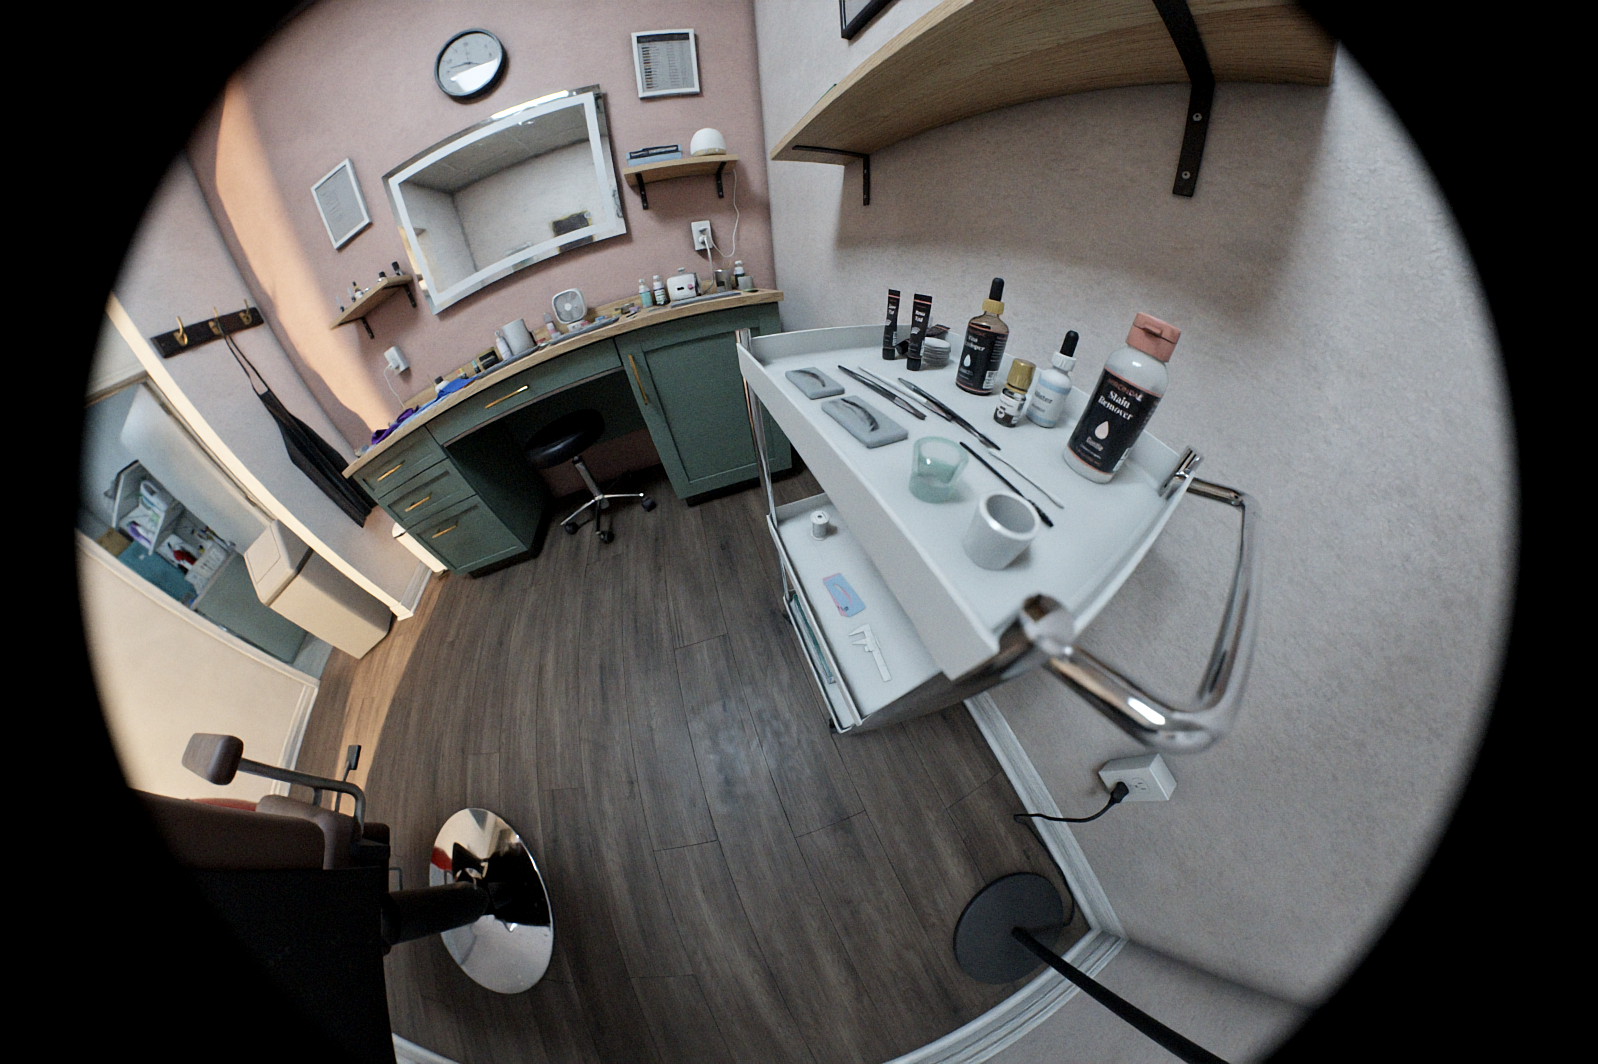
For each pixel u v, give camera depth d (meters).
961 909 0.287
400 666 0.623
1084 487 0.175
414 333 0.540
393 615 0.796
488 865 0.254
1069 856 0.284
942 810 0.477
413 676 0.612
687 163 0.561
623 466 1.448
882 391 0.276
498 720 0.593
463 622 0.833
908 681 0.370
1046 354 0.294
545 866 0.325
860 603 0.460
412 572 0.896
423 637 0.748
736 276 0.975
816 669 0.700
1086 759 0.312
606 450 1.347
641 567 1.045
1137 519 0.148
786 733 0.653
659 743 0.625
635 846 0.423
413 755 0.402
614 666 0.775
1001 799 0.463
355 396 0.477
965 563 0.139
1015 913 0.235
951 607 0.090
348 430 0.515
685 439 1.015
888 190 0.380
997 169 0.202
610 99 0.345
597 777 0.538
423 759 0.409
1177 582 0.191
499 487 0.900
